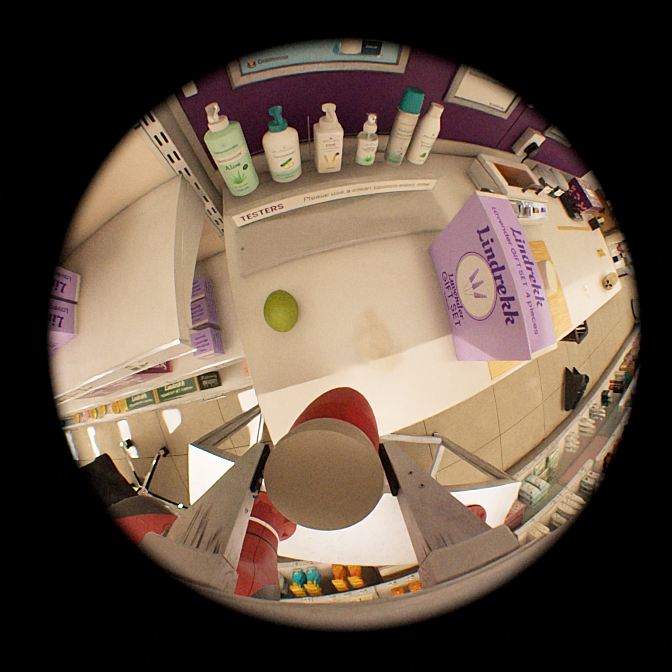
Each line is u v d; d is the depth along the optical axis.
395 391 0.389
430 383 0.395
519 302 0.213
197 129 0.238
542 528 0.602
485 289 0.276
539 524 0.641
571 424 1.181
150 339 0.243
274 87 0.216
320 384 0.381
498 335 0.266
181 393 0.665
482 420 1.299
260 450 0.093
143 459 1.075
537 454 1.190
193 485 0.443
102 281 0.243
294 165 0.321
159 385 0.576
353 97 0.278
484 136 0.399
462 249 0.307
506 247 0.218
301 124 0.328
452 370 0.400
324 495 0.076
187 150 0.261
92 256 0.245
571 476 0.997
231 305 0.603
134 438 1.090
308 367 0.383
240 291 0.390
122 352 0.235
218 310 0.599
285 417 0.370
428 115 0.257
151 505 0.173
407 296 0.410
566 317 0.444
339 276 0.406
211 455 0.463
